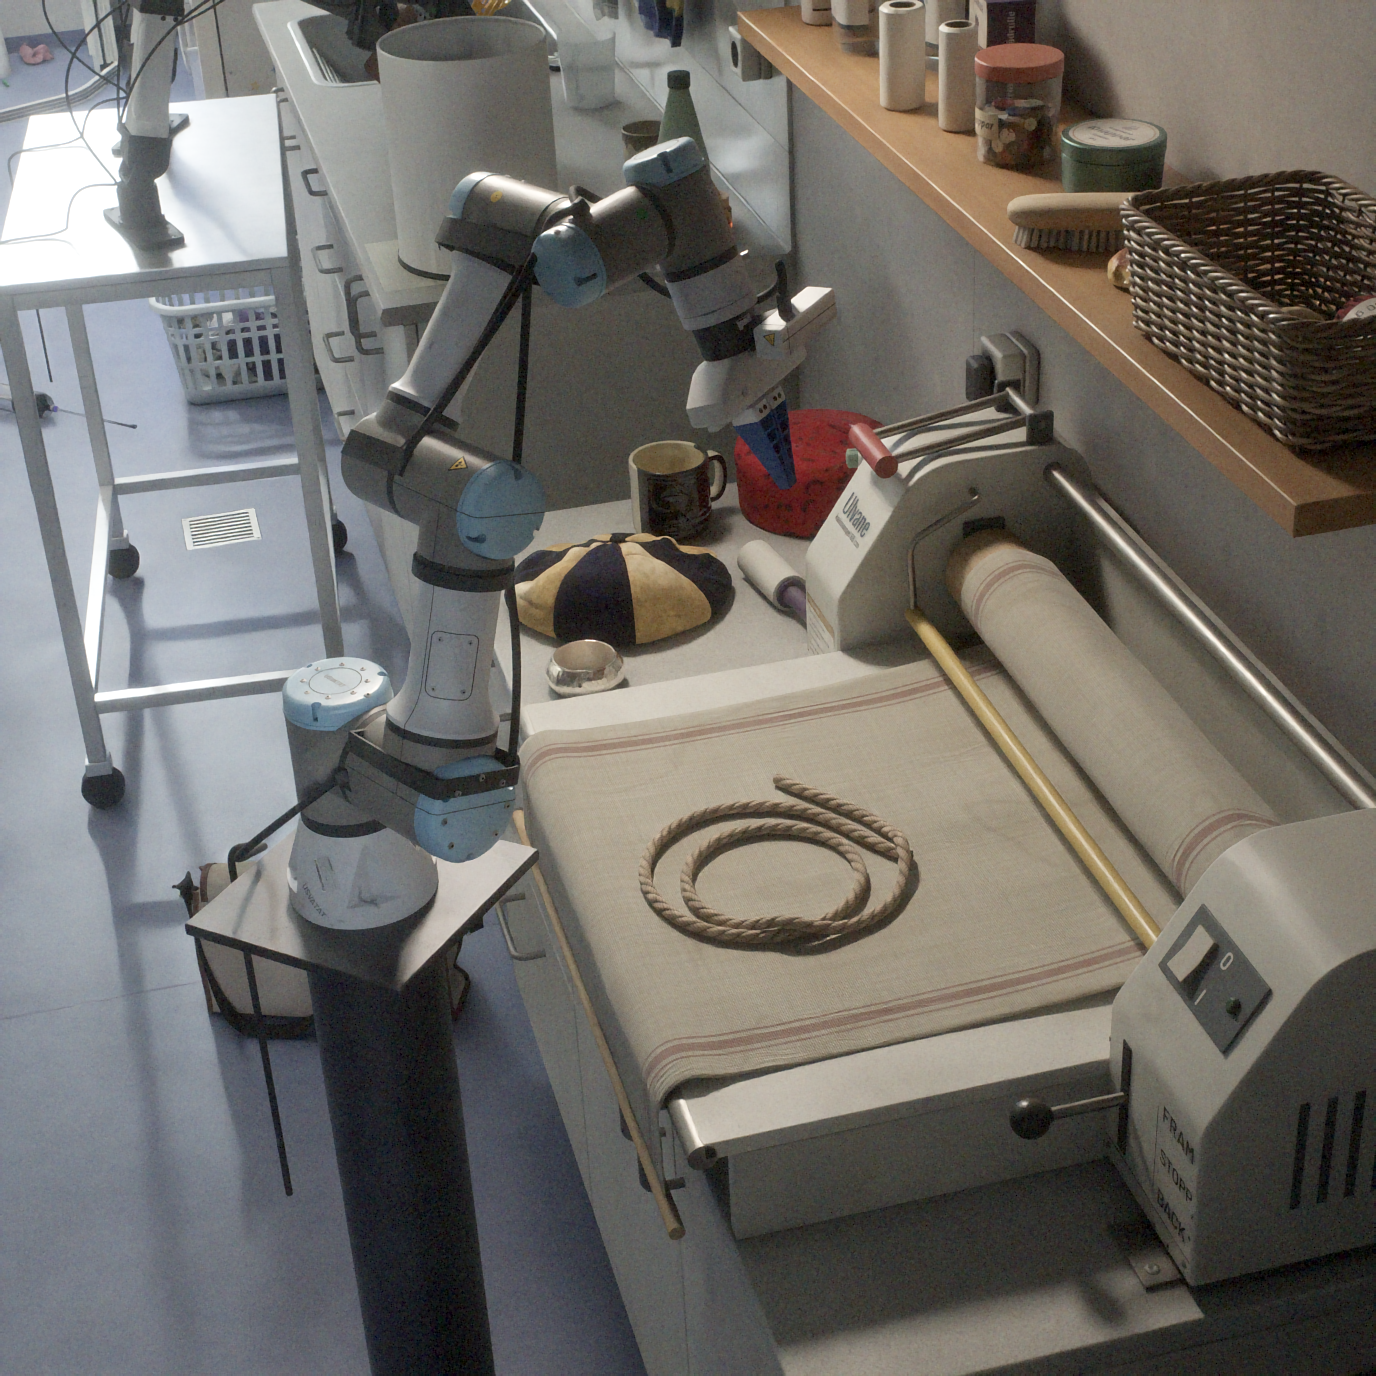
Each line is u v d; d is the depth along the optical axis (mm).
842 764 2241
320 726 1922
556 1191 3068
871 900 2050
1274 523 2099
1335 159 1885
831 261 3288
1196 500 2251
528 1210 3040
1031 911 2024
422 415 1853
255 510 4860
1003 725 2201
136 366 5560
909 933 2007
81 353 4383
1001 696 2312
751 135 3554
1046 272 1959
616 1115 2544
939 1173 1868
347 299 3712
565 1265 2952
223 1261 2985
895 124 2322
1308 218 1846
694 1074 1847
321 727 1921
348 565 4628
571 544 2817
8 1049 3372
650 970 1968
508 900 3014
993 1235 1840
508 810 1894
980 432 2377
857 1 2504
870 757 2250
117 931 3608
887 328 3093
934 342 2918
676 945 2004
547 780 2236
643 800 2201
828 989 1946
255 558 4672
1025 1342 1743
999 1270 1807
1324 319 1825
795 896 2060
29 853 3804
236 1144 3175
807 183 3338
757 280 3460
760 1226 1845
